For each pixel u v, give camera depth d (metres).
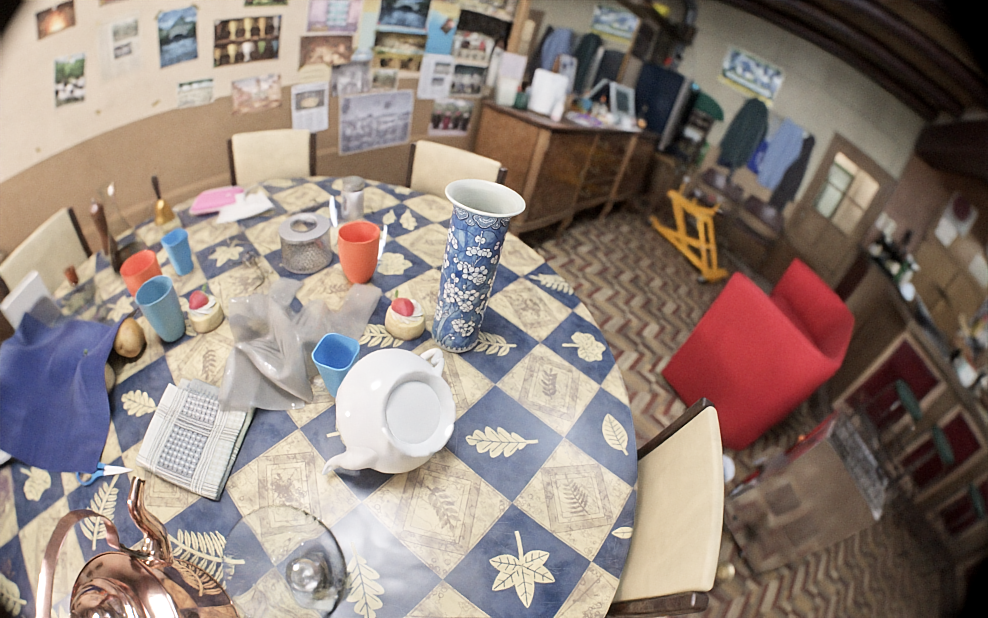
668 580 0.326
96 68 0.445
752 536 1.018
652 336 2.056
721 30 2.446
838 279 2.618
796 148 2.418
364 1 1.007
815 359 1.035
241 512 0.366
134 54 0.530
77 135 0.518
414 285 0.778
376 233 0.706
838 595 0.842
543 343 0.732
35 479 0.214
